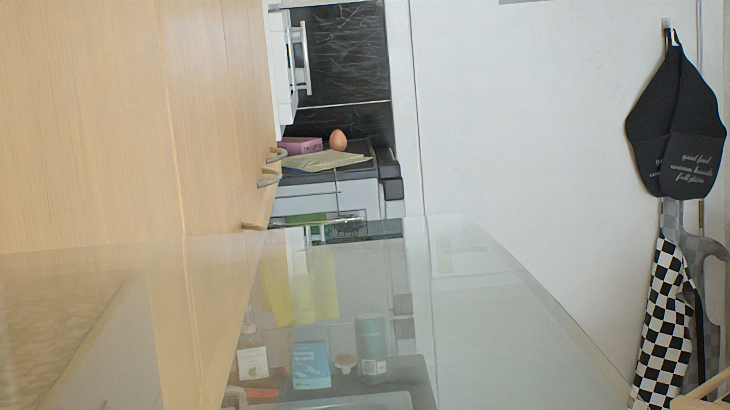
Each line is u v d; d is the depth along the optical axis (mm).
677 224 2724
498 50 2656
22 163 440
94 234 552
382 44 2632
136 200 671
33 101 464
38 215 456
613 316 2826
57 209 486
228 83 1307
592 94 2690
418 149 2703
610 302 2816
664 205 2744
